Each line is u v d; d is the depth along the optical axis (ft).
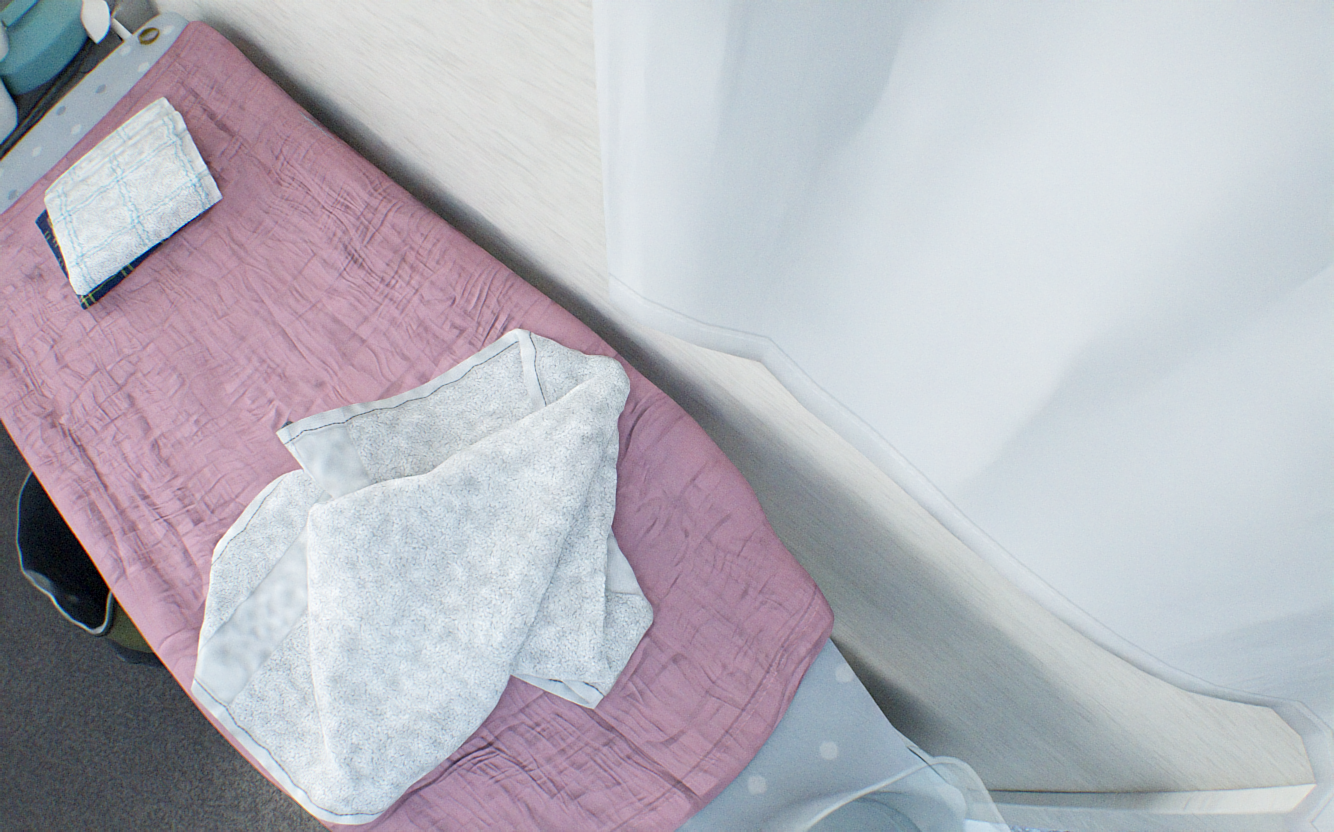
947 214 0.686
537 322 1.827
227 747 4.071
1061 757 2.054
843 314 0.909
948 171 0.650
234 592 1.559
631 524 1.699
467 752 1.528
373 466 1.585
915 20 0.556
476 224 2.039
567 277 1.902
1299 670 0.787
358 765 1.396
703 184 0.819
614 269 1.072
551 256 1.873
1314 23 0.315
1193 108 0.420
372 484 1.569
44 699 4.018
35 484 3.302
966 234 0.684
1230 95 0.390
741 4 0.594
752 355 1.124
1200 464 0.622
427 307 1.831
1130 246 0.532
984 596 1.664
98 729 4.007
